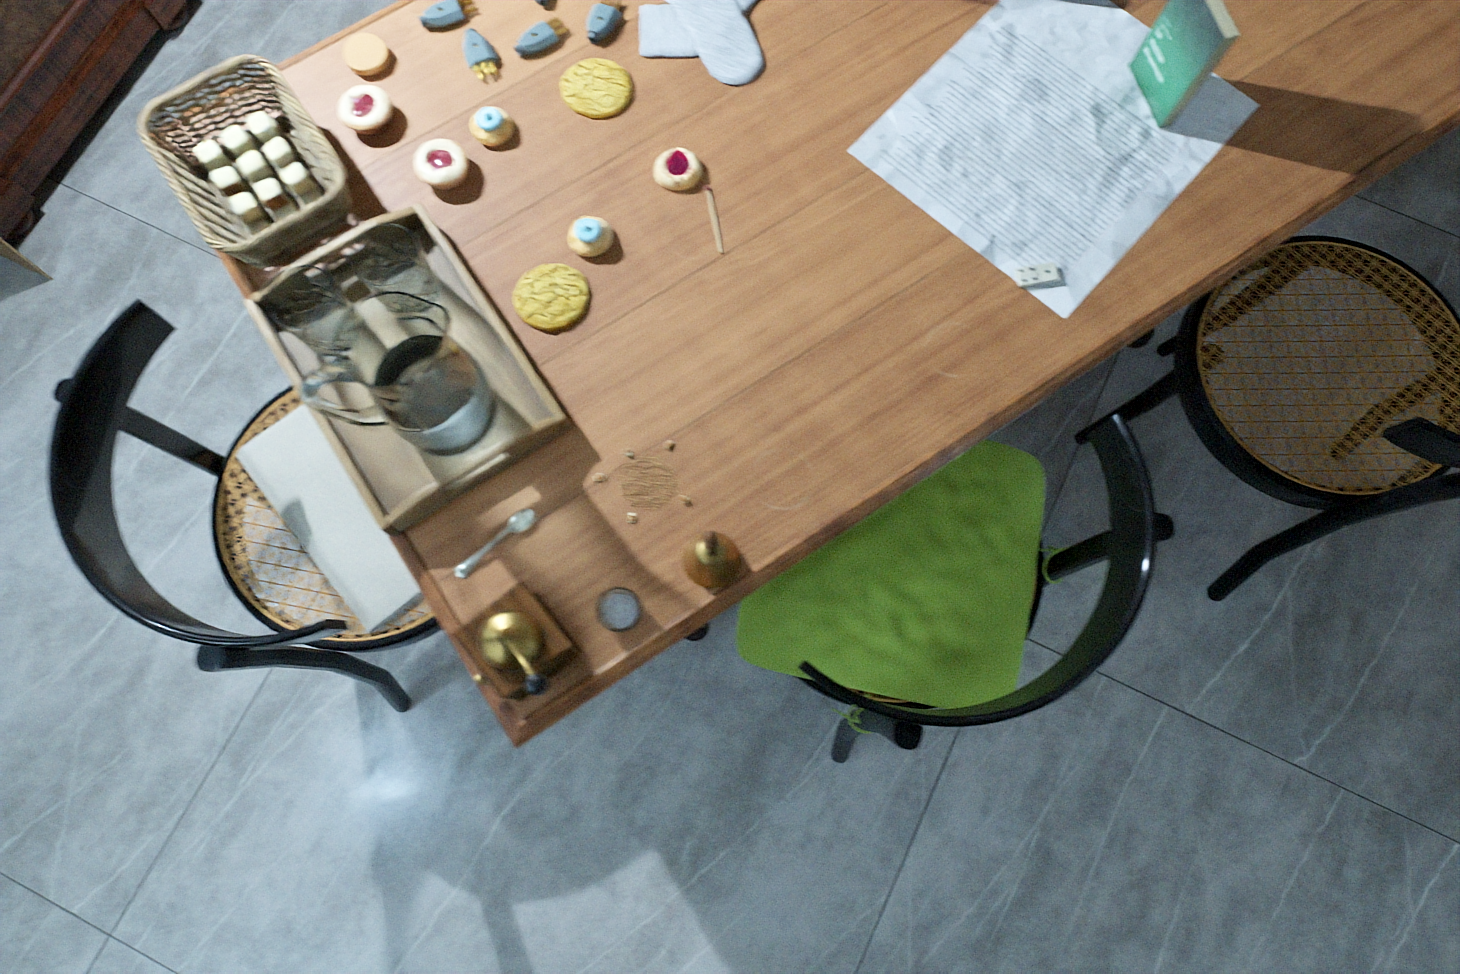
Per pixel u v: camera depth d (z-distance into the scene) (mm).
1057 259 1137
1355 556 1814
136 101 2064
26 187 1934
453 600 1037
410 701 1741
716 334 1114
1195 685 1754
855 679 1287
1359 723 1737
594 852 1683
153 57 2091
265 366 1911
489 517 1059
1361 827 1693
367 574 1333
